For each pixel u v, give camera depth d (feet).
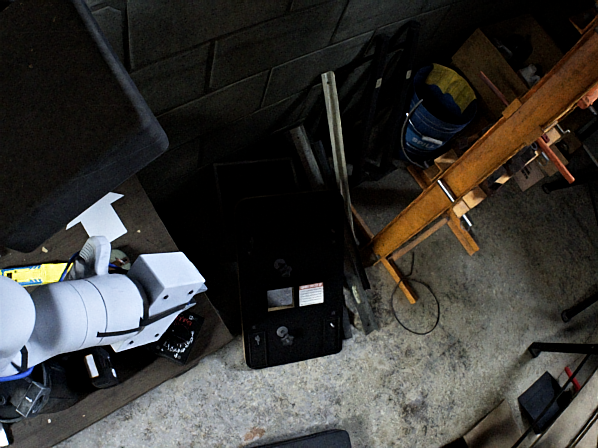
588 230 7.321
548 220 7.164
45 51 0.471
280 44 3.845
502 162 3.561
